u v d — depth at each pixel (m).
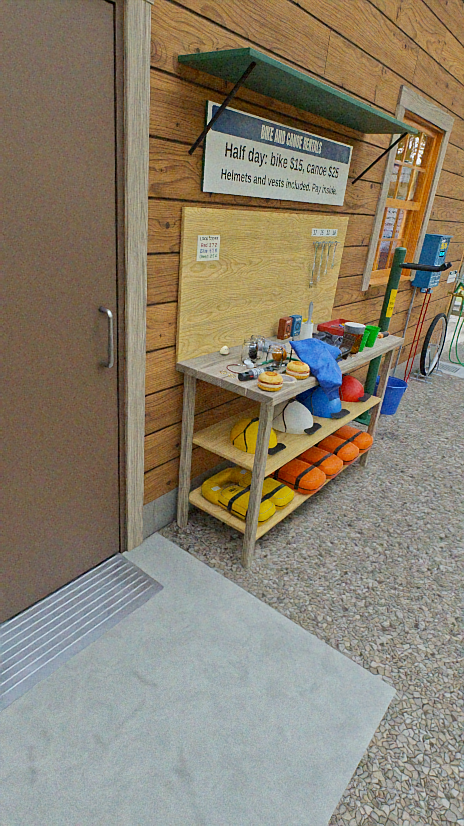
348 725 1.577
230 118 1.835
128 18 1.389
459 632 1.974
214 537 2.382
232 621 1.920
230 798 1.355
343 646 1.860
